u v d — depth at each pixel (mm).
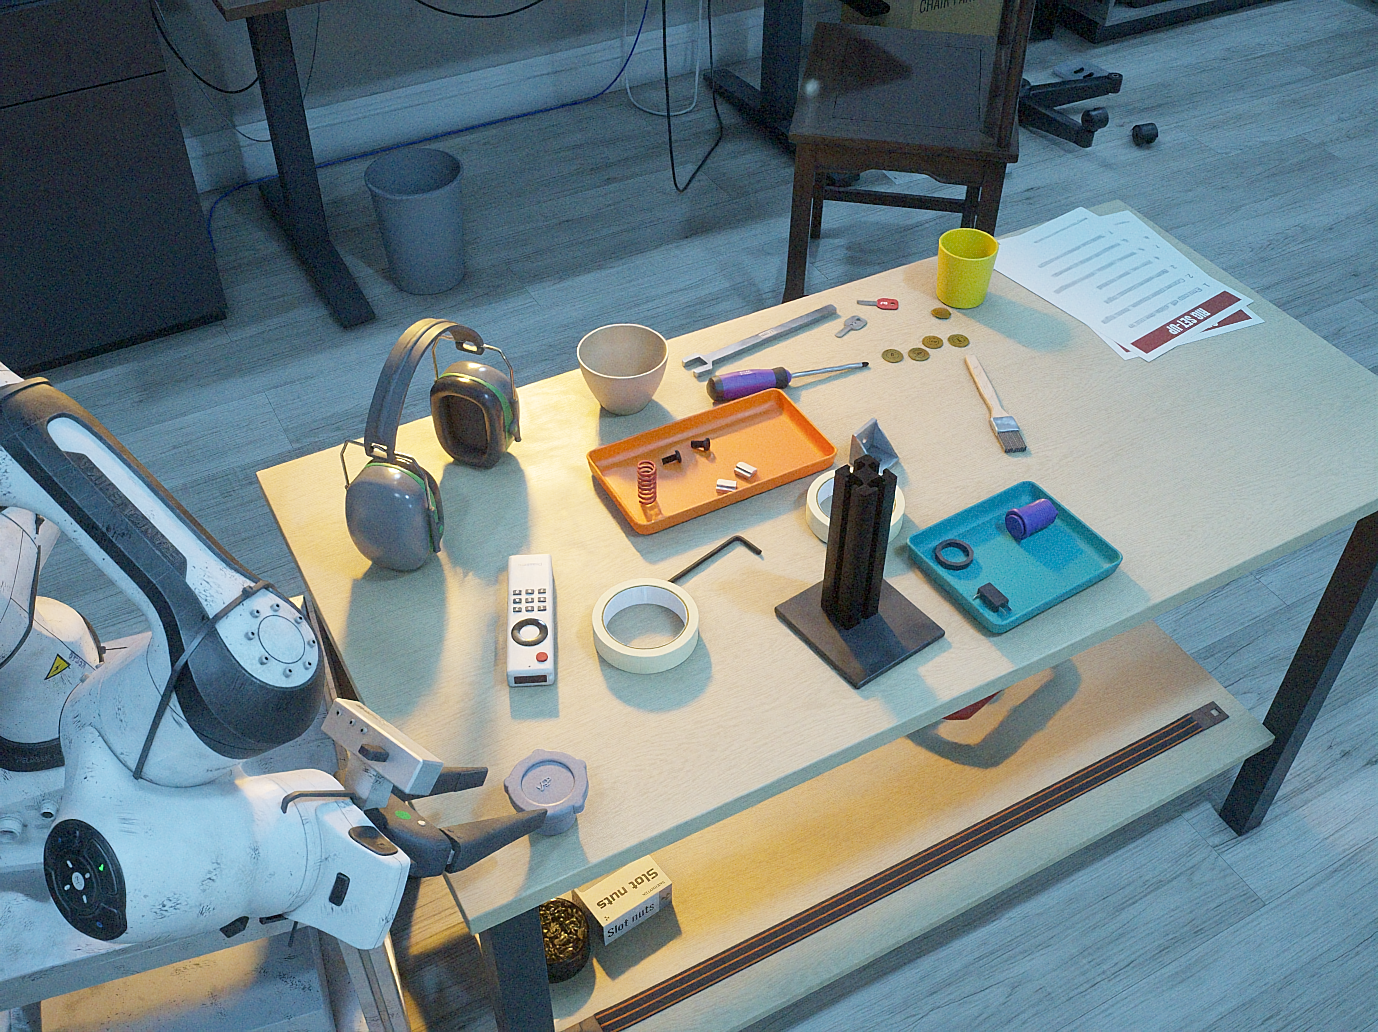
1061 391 1548
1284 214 3260
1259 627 2279
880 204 3074
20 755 1213
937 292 1677
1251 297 1690
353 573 1331
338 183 3335
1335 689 2181
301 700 780
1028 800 1760
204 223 2692
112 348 2824
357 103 3372
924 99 2590
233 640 758
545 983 1221
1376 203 3305
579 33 3560
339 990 1638
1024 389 1550
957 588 1291
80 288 2646
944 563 1333
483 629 1279
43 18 2311
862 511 1167
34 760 1216
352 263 3074
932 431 1494
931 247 3134
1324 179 3387
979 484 1431
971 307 1663
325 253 3022
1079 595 1315
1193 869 1938
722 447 1468
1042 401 1534
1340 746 2097
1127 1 3925
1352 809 2012
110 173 2536
